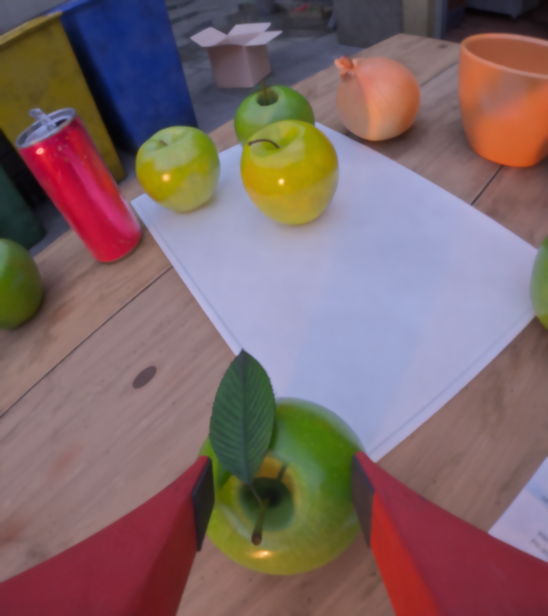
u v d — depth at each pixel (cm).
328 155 24.5
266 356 23.7
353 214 29.9
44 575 5.6
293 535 11.7
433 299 23.7
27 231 170.1
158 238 32.9
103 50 146.0
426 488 17.3
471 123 29.7
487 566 5.5
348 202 30.8
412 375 21.0
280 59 268.6
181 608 15.9
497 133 27.7
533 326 21.1
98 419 23.5
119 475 20.9
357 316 24.1
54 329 29.2
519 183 28.9
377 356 22.2
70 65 138.9
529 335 20.8
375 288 25.2
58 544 18.7
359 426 19.9
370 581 15.2
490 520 15.5
